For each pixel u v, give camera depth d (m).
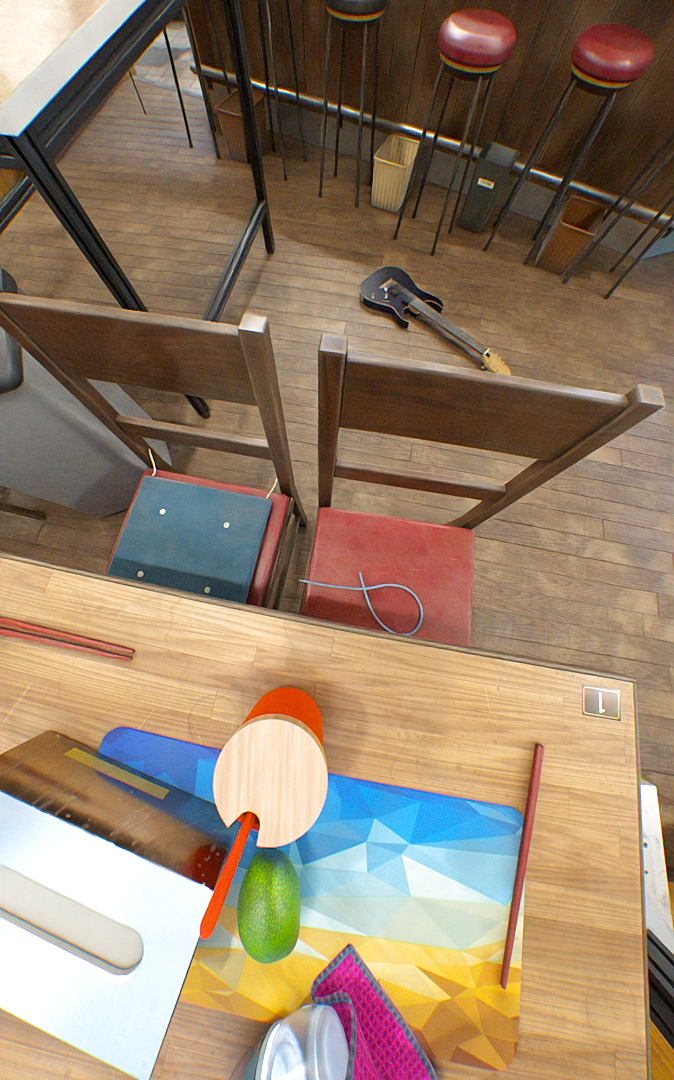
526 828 0.246
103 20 0.459
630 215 1.344
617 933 0.233
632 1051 0.213
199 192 1.538
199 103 1.788
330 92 1.455
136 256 1.399
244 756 0.187
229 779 0.183
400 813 0.254
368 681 0.284
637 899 0.239
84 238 0.529
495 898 0.237
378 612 0.546
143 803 0.228
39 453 0.642
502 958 0.226
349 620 0.542
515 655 0.304
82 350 0.340
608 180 1.286
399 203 1.472
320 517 0.593
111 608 0.298
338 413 0.343
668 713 0.900
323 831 0.249
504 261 1.427
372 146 1.409
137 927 0.178
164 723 0.271
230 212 1.494
